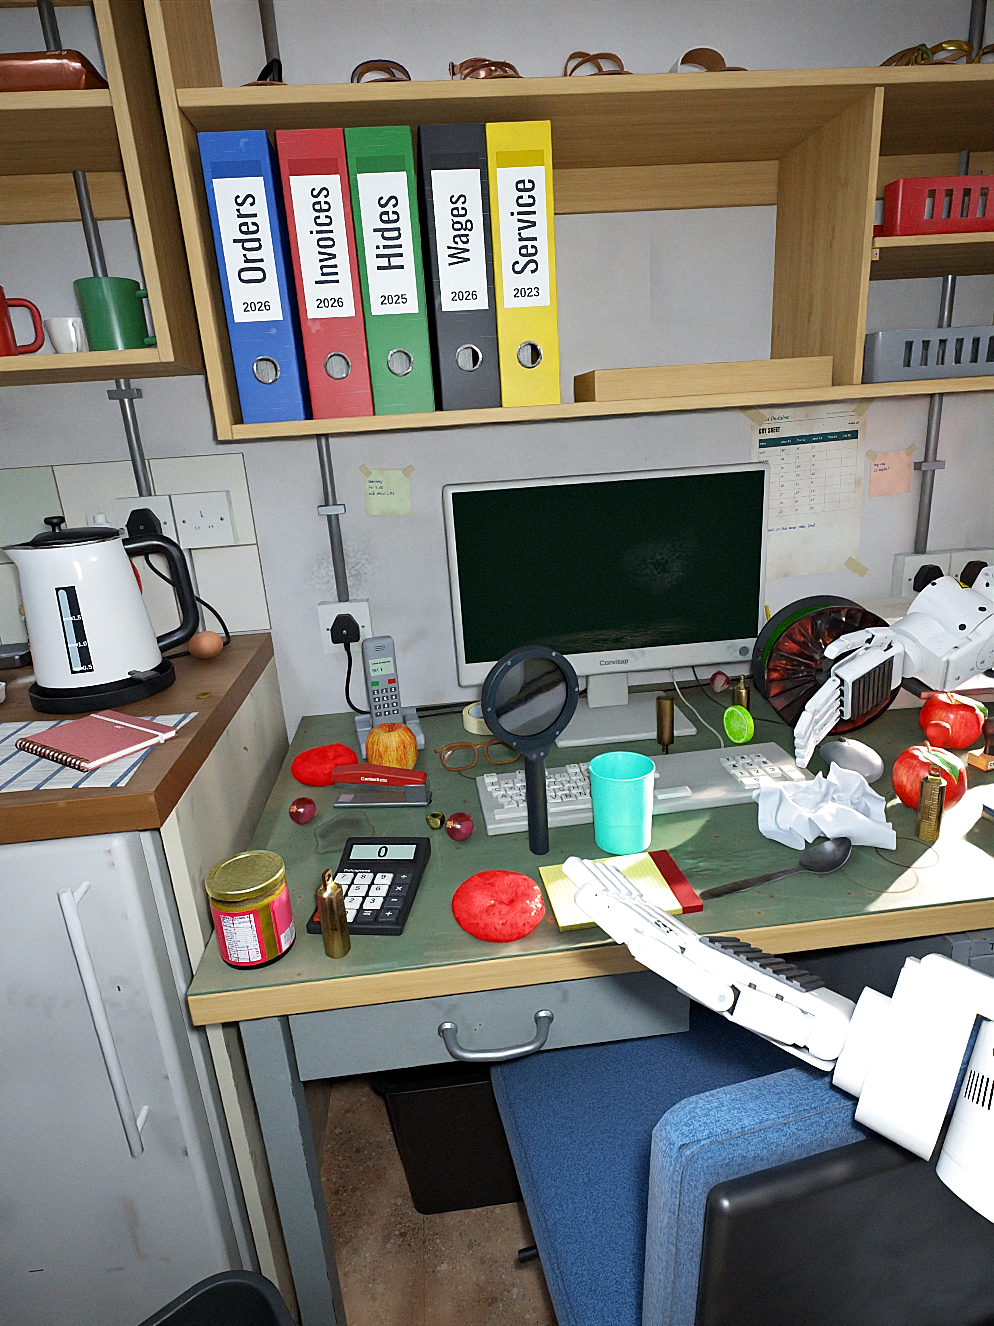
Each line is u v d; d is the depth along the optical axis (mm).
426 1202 1211
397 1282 1133
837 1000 400
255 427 955
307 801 972
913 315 1273
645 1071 906
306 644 1339
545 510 1124
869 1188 405
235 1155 932
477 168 899
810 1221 403
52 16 1025
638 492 1130
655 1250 444
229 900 691
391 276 924
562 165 1130
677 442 1297
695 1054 932
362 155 883
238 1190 1022
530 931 736
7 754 848
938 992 356
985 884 773
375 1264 1160
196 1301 784
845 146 989
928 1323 483
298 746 1226
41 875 767
